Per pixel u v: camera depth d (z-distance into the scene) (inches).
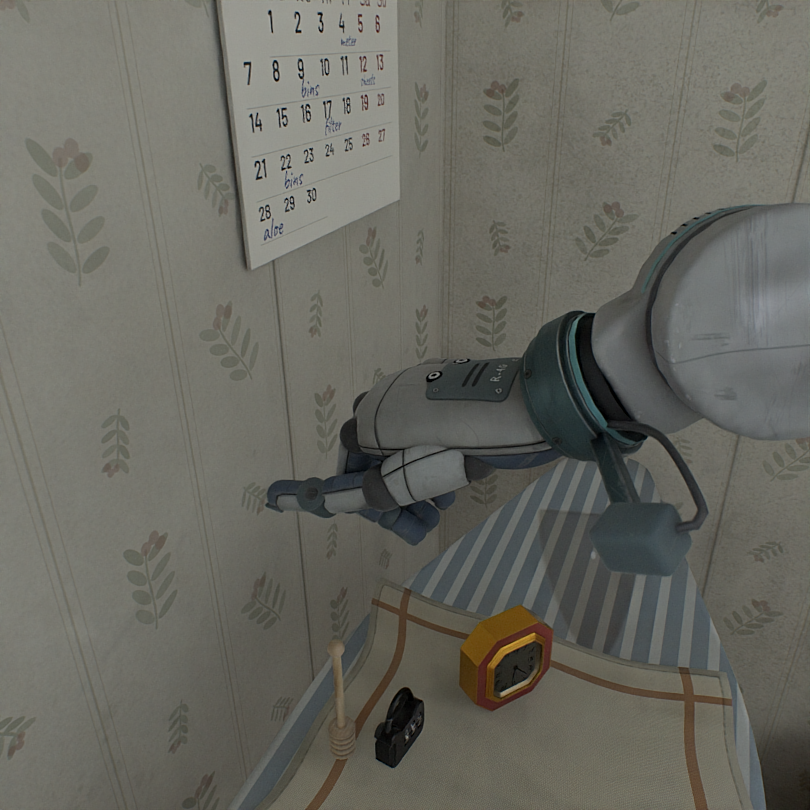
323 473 29.92
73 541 17.74
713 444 37.38
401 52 30.05
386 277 32.49
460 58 34.13
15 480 15.87
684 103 31.38
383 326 33.11
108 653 19.61
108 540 18.86
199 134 19.47
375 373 33.17
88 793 19.83
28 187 14.95
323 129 24.57
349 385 30.81
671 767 21.45
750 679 42.62
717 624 41.89
